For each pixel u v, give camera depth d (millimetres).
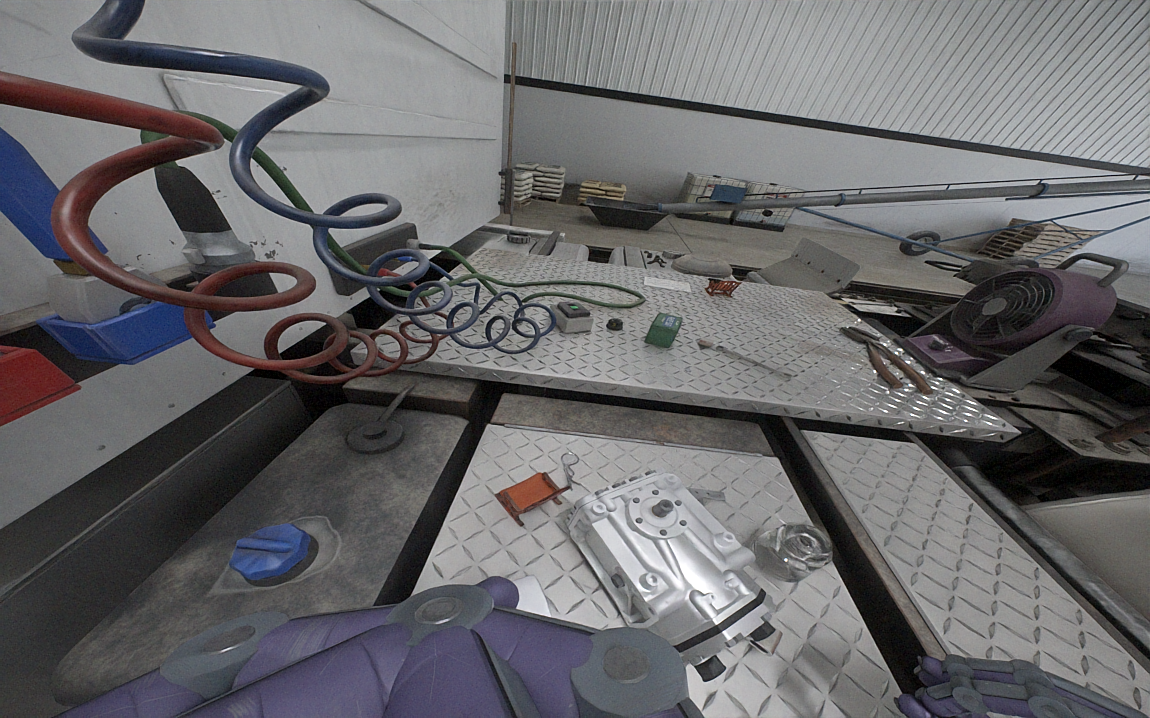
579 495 620
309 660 69
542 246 1826
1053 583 549
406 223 955
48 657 442
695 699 406
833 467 708
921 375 987
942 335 1081
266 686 63
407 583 546
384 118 773
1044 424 870
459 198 1307
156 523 535
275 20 504
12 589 397
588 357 854
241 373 573
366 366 472
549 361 818
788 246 7348
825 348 1063
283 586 452
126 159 198
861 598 1359
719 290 1329
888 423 810
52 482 378
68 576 444
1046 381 1013
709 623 370
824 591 529
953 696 280
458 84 1101
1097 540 696
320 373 810
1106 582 656
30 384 268
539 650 68
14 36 295
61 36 319
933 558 558
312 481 582
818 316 1293
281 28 515
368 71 707
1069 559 667
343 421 701
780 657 450
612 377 794
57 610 440
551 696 61
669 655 65
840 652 464
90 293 297
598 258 5554
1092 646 476
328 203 678
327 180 663
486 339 869
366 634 75
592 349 890
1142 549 659
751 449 770
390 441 651
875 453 760
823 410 793
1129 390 1324
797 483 1819
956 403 879
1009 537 613
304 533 470
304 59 562
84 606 467
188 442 581
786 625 482
